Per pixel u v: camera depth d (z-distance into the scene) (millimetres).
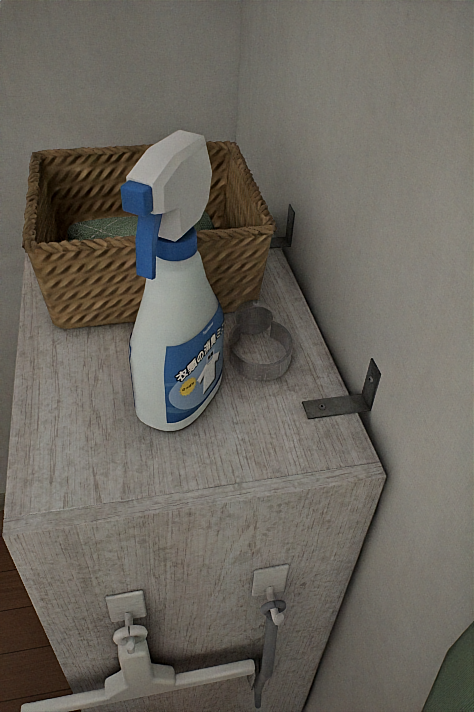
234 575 533
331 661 733
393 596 518
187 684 620
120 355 559
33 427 493
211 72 858
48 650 1208
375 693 589
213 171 686
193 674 622
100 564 473
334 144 535
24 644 1214
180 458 477
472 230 343
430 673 461
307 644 689
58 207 673
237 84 877
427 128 378
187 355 446
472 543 381
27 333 576
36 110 843
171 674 608
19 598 1283
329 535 519
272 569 533
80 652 577
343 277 551
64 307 558
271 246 701
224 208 713
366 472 474
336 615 647
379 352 491
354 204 507
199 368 467
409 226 416
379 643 564
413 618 482
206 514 455
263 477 467
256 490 458
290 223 691
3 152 873
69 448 479
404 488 472
